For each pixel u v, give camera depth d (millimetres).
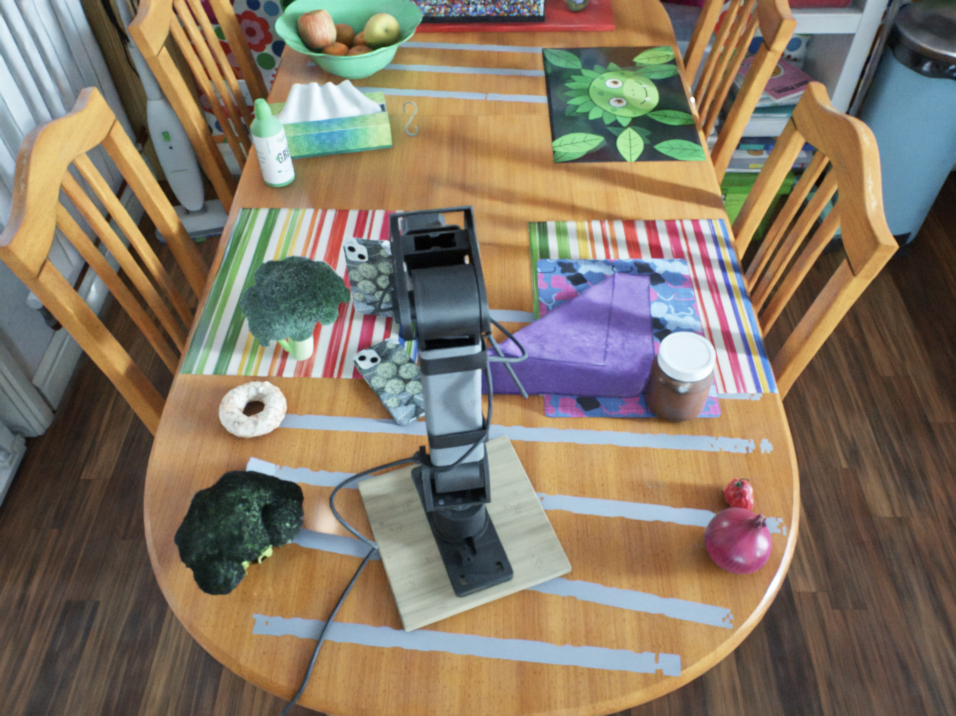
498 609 947
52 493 1927
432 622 936
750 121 2257
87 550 1828
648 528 1013
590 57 1755
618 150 1533
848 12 2021
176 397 1161
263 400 1138
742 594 955
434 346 759
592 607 947
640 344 1207
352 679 897
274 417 1107
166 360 1388
